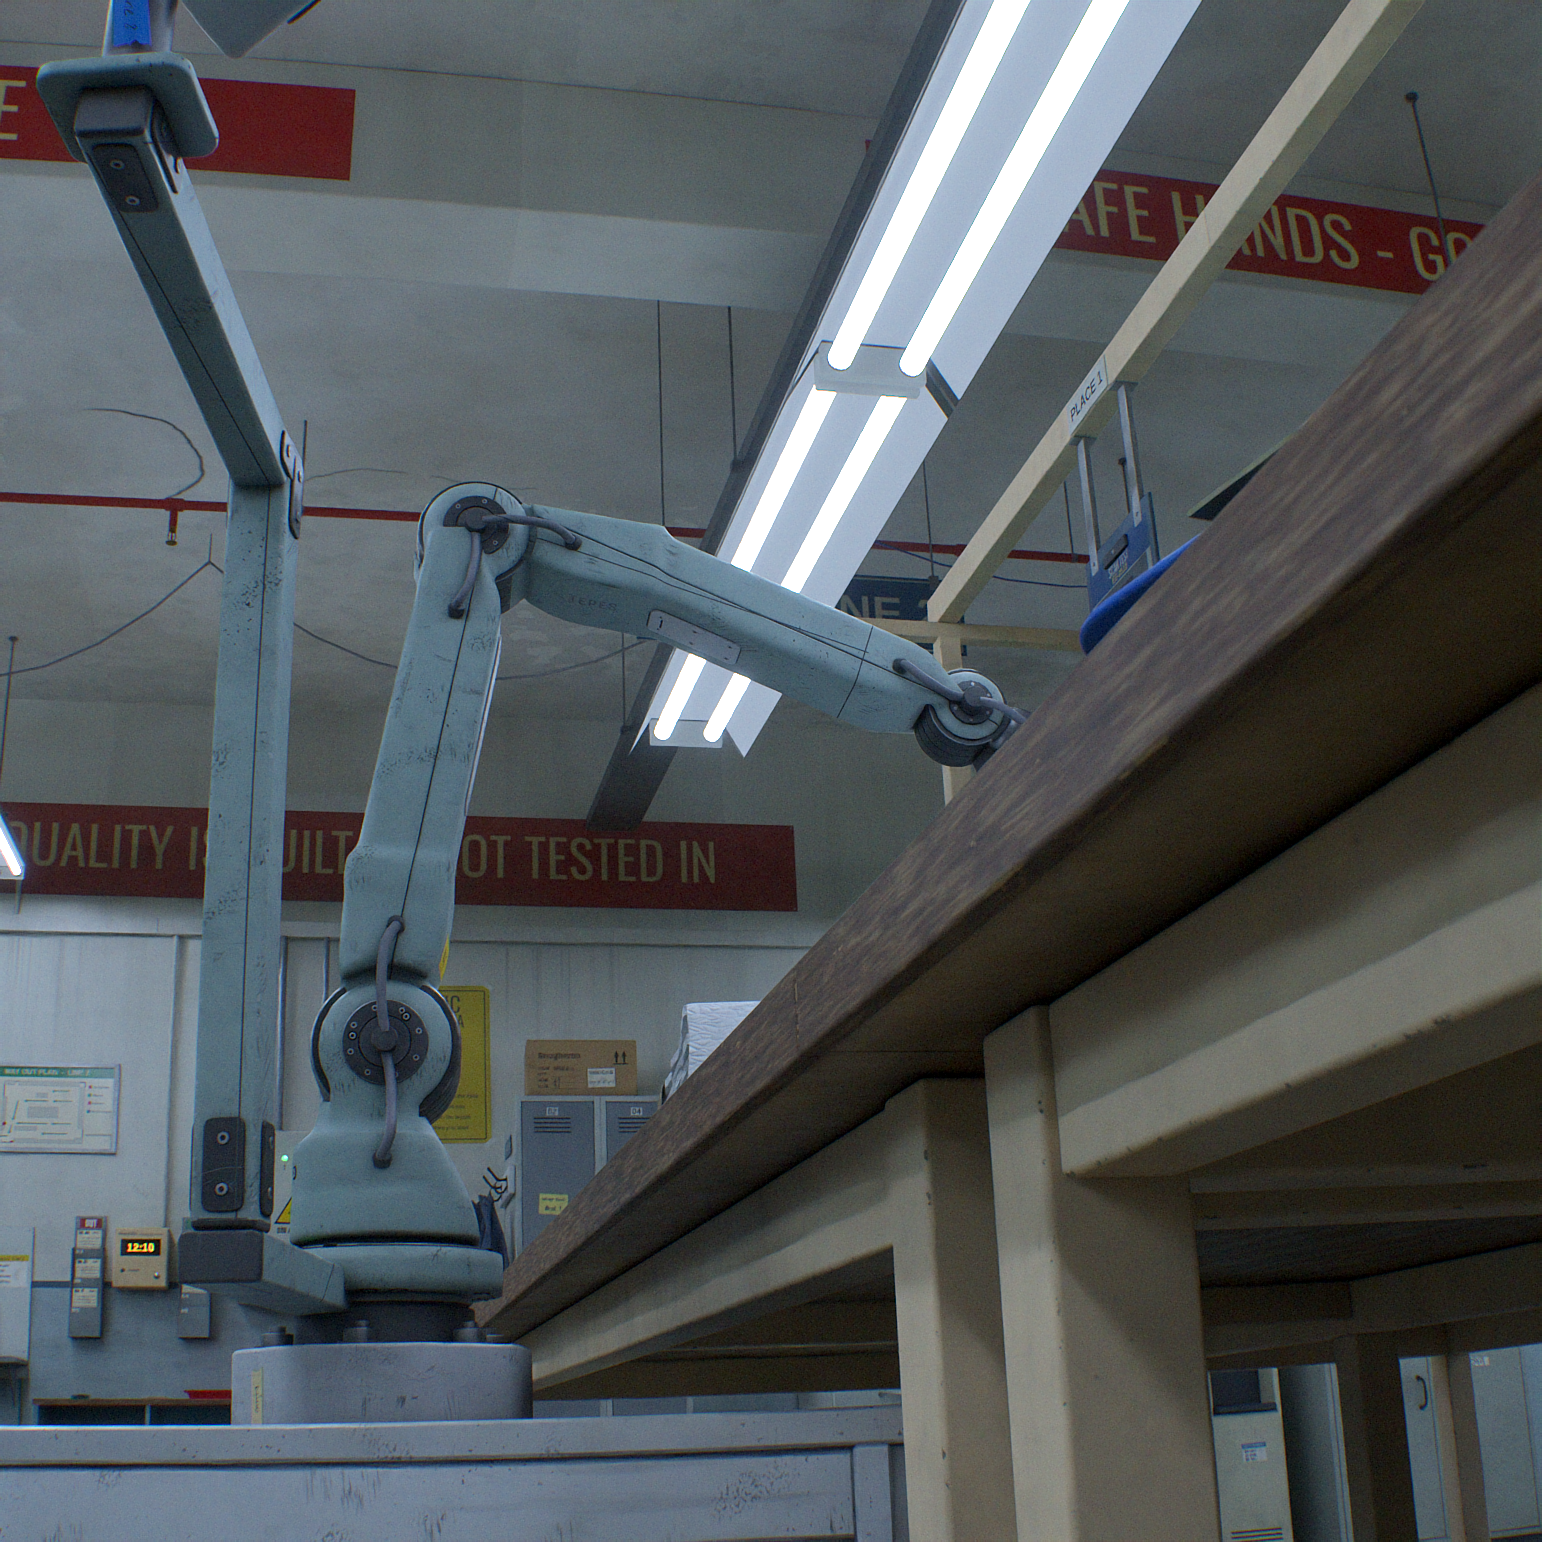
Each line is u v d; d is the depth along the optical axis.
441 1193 1.075
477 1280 1.063
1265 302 4.386
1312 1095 0.459
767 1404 6.953
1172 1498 0.559
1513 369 0.265
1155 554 2.547
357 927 1.117
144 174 0.739
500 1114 7.093
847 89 4.144
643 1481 0.786
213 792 0.935
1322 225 4.432
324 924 7.140
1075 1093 0.576
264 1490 0.783
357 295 4.807
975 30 1.694
